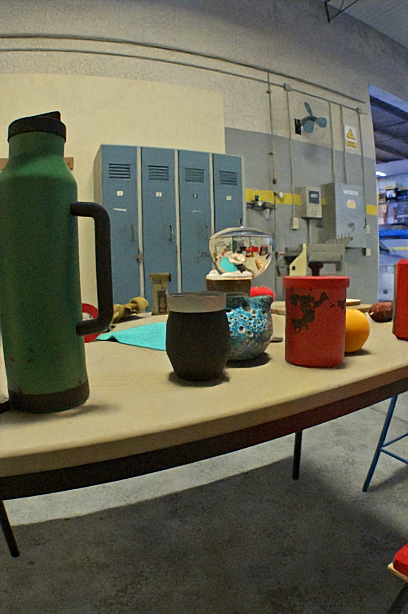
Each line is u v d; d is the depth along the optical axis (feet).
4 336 1.093
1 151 8.127
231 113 10.672
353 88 12.738
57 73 8.371
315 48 11.756
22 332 1.063
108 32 8.715
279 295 12.204
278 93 11.295
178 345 1.394
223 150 10.715
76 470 1.097
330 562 2.988
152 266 8.723
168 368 1.638
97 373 1.570
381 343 1.961
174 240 8.872
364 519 3.563
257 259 2.329
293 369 1.558
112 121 9.224
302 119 11.245
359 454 5.035
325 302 1.516
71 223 1.132
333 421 6.285
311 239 12.521
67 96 8.600
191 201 8.926
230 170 9.263
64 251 1.107
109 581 2.850
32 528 3.514
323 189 12.524
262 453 5.333
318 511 3.830
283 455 5.230
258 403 1.195
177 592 2.750
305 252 8.781
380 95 14.017
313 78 11.849
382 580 2.616
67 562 3.050
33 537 3.363
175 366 1.446
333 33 12.066
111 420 1.074
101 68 8.843
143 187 8.380
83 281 9.507
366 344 1.957
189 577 2.941
